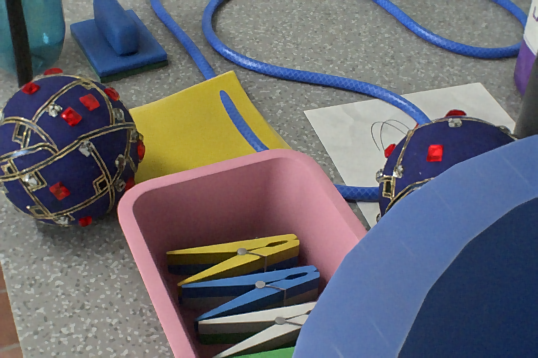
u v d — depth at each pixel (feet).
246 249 1.579
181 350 1.248
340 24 2.426
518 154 0.569
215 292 1.515
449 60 2.293
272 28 2.393
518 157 0.566
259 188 1.643
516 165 0.559
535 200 0.534
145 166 1.850
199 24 2.399
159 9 2.404
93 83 1.616
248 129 1.956
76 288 1.588
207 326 1.439
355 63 2.259
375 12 2.494
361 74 2.217
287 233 1.680
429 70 2.247
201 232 1.631
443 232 0.505
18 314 1.529
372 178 1.875
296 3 2.519
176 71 2.199
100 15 2.198
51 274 1.614
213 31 2.318
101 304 1.560
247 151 1.912
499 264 0.542
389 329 0.444
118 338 1.497
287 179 1.643
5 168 1.534
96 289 1.589
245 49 2.297
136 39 2.148
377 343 0.436
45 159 1.501
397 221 0.512
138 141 1.669
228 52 2.229
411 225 0.509
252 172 1.619
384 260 0.485
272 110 2.072
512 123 2.063
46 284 1.593
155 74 2.185
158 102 2.050
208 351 1.465
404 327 0.445
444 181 0.543
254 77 2.187
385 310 0.455
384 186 1.556
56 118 1.512
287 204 1.662
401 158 1.525
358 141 1.981
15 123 1.522
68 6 2.470
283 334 1.422
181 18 2.424
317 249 1.582
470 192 0.535
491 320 0.572
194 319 1.439
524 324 0.612
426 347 0.484
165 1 2.505
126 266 1.640
